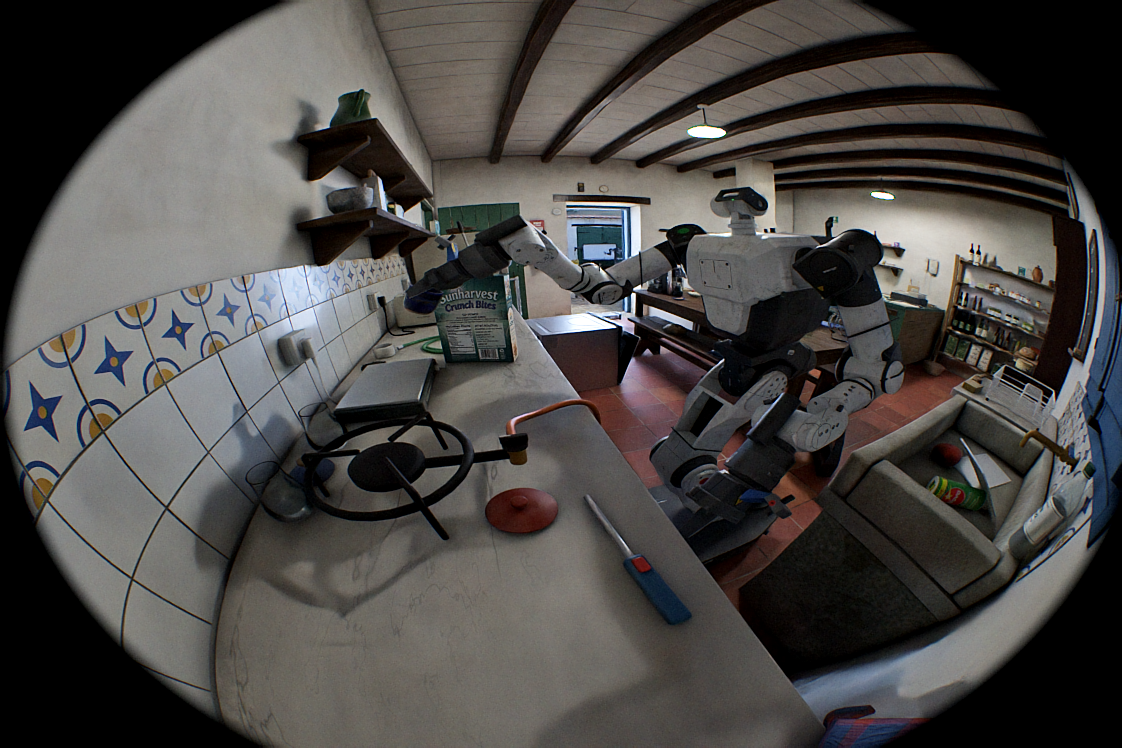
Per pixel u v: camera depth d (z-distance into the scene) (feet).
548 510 1.309
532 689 0.522
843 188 9.858
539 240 1.913
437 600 0.864
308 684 0.334
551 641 0.723
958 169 3.325
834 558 1.730
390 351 3.373
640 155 10.950
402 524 1.227
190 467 0.812
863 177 8.113
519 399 2.371
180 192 0.591
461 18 1.406
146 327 0.634
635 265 2.564
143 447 0.562
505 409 2.235
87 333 0.295
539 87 4.627
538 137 8.569
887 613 1.036
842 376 1.772
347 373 3.043
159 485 0.585
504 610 0.847
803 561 2.045
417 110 5.052
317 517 1.194
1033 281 3.381
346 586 0.853
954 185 4.551
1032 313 4.108
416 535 1.173
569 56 3.140
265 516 1.124
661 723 0.353
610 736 0.315
